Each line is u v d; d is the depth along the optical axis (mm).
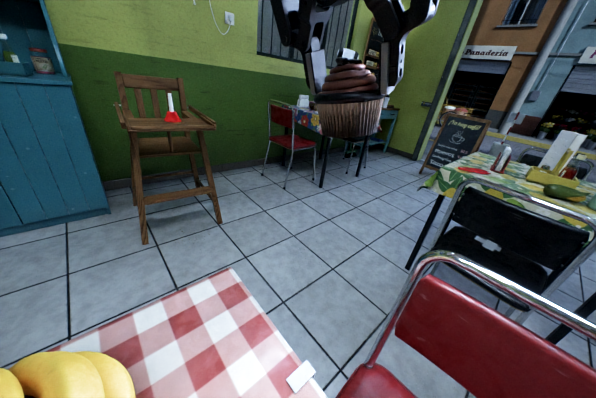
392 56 170
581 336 1260
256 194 2173
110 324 302
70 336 924
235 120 2383
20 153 1209
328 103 192
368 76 188
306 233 1743
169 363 273
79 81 1526
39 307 1006
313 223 1874
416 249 1457
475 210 874
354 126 195
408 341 456
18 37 1287
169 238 1494
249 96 2374
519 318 847
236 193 2138
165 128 1095
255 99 2433
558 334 1041
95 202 1522
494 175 1195
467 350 391
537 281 938
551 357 321
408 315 445
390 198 2506
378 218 2089
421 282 421
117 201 1773
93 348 276
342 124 196
